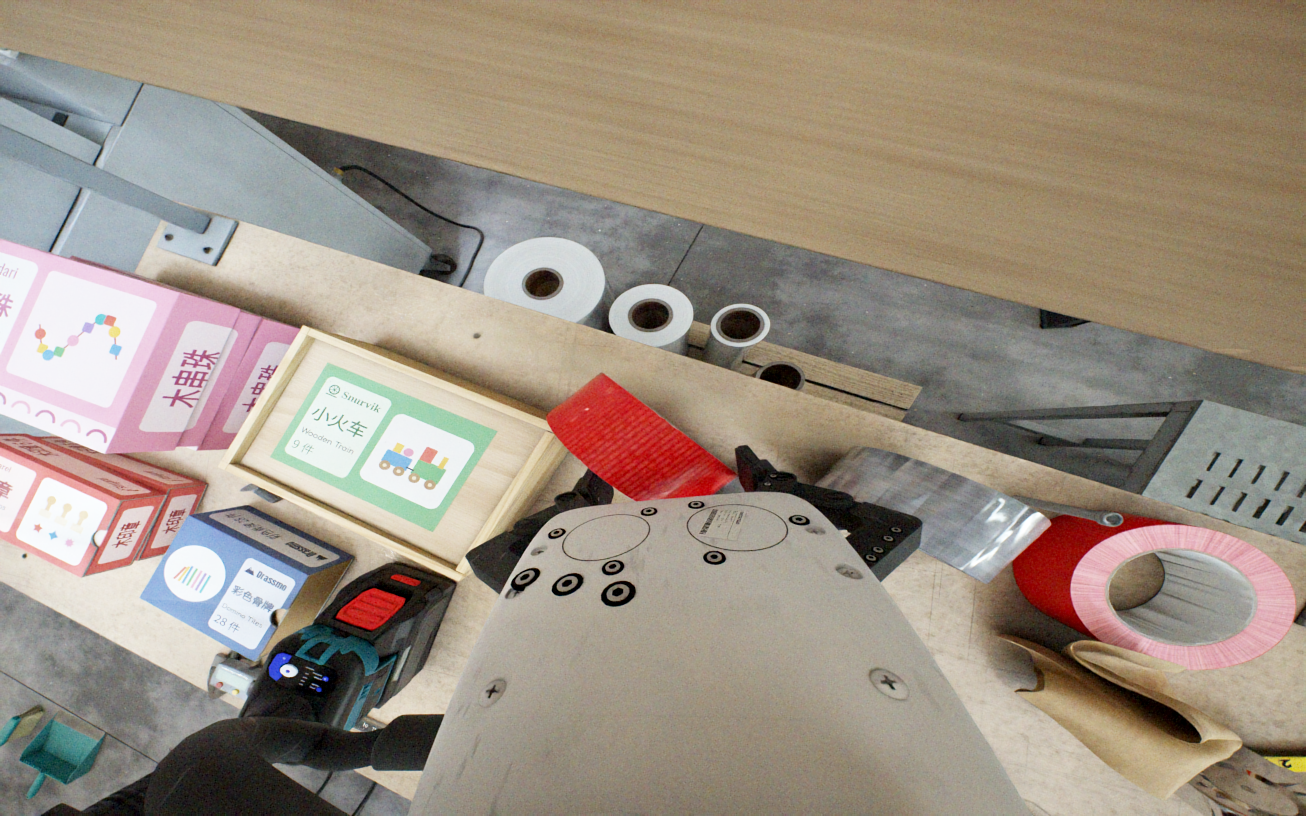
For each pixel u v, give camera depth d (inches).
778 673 2.15
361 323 13.04
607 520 4.54
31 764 48.82
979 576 6.66
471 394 9.76
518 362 12.21
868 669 2.16
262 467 10.86
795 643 2.35
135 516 12.05
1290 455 19.25
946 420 37.17
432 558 9.84
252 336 11.29
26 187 18.03
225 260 13.91
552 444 9.76
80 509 11.68
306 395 10.74
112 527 11.66
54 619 51.45
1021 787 9.89
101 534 11.64
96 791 49.54
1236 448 19.57
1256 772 8.58
